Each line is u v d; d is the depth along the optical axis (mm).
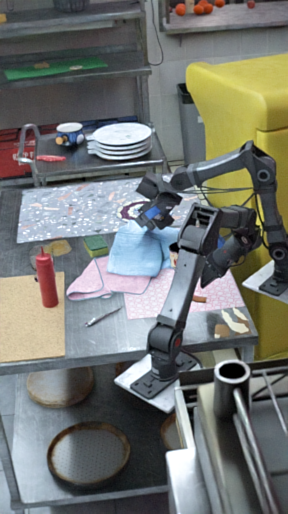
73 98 5046
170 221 2157
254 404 610
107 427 2402
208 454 596
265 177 1944
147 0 4751
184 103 4850
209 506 609
